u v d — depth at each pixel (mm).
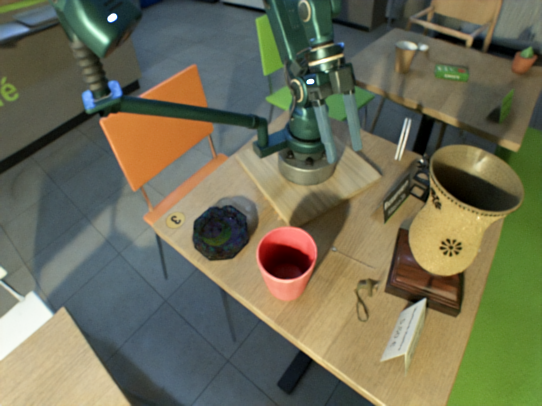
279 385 1146
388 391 486
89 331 1338
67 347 554
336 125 950
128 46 2445
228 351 1270
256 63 2909
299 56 636
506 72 1152
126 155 1003
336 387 1159
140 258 1582
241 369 1222
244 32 3455
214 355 1262
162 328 1342
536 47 2676
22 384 513
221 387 1180
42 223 1767
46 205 1863
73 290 1473
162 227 731
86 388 507
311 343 547
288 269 636
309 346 543
